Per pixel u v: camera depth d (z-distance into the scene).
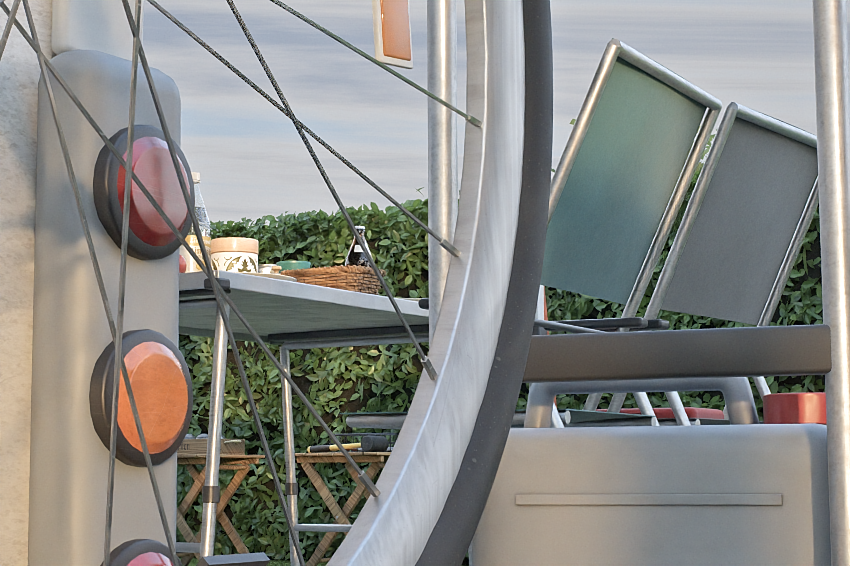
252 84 0.666
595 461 1.250
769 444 1.205
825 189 1.173
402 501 0.693
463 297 0.752
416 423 0.718
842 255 1.163
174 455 1.064
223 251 3.516
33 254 1.043
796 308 5.739
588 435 1.261
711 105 2.993
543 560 1.256
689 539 1.216
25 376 1.030
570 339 1.231
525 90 0.804
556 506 1.257
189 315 3.638
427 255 6.552
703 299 3.259
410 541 0.687
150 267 1.054
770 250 3.399
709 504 1.212
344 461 5.817
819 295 5.676
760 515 1.200
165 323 1.062
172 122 1.082
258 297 3.279
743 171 3.182
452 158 1.287
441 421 0.722
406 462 0.703
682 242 3.088
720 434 1.223
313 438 6.815
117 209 1.016
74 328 1.007
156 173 1.040
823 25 1.184
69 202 1.016
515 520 1.268
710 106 2.995
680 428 1.242
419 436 0.712
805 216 3.468
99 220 1.019
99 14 1.089
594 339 1.224
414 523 0.692
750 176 3.206
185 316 3.660
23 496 1.022
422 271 6.631
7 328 1.020
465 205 0.774
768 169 3.251
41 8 1.063
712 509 1.213
